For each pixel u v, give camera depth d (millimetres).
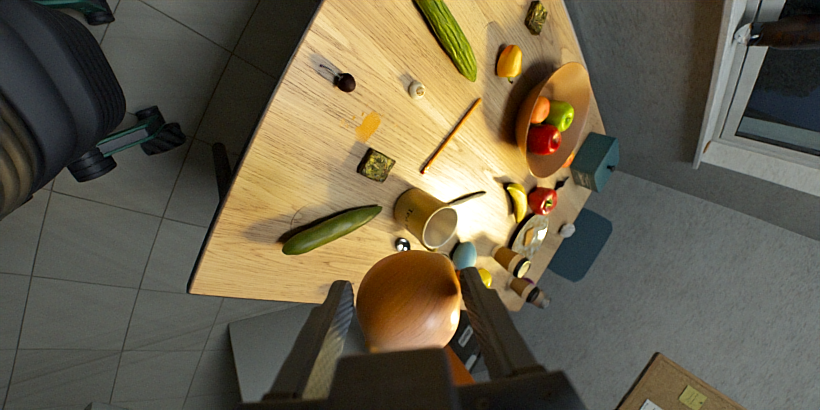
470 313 165
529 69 594
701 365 1217
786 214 1038
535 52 583
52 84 296
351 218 443
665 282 1411
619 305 1522
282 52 894
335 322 148
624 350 1445
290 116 350
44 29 278
